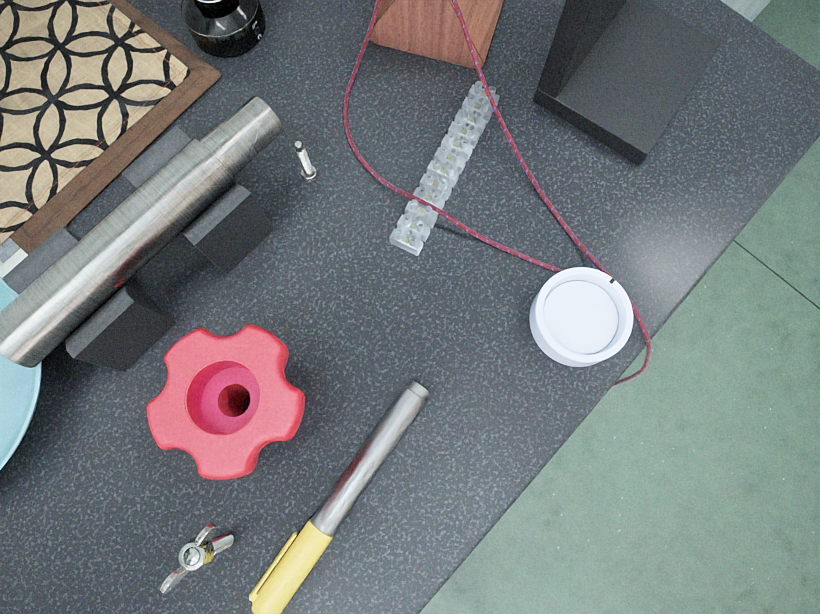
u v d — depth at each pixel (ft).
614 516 3.642
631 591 3.530
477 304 1.079
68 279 0.882
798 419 3.790
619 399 3.828
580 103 1.134
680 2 1.250
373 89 1.195
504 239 1.111
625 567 3.565
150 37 1.217
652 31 1.177
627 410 3.809
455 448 1.013
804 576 3.545
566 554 3.586
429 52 1.198
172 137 0.985
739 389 3.841
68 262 0.888
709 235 1.112
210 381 0.905
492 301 1.080
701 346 3.916
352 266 1.098
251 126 0.963
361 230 1.116
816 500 3.659
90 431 1.021
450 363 1.051
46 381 1.044
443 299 1.081
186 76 1.192
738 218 1.121
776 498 3.664
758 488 3.680
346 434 1.019
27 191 1.127
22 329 0.866
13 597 0.952
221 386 0.903
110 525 0.981
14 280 0.921
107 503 0.990
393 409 0.987
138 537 0.976
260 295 1.084
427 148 1.160
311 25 1.236
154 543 0.974
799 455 3.731
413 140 1.165
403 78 1.202
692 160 1.153
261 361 0.857
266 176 1.146
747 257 4.077
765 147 1.160
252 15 1.158
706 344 3.919
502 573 3.560
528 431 1.020
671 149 1.159
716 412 3.804
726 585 3.535
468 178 1.144
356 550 0.971
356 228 1.117
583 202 1.130
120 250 0.904
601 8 0.981
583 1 0.896
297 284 1.089
